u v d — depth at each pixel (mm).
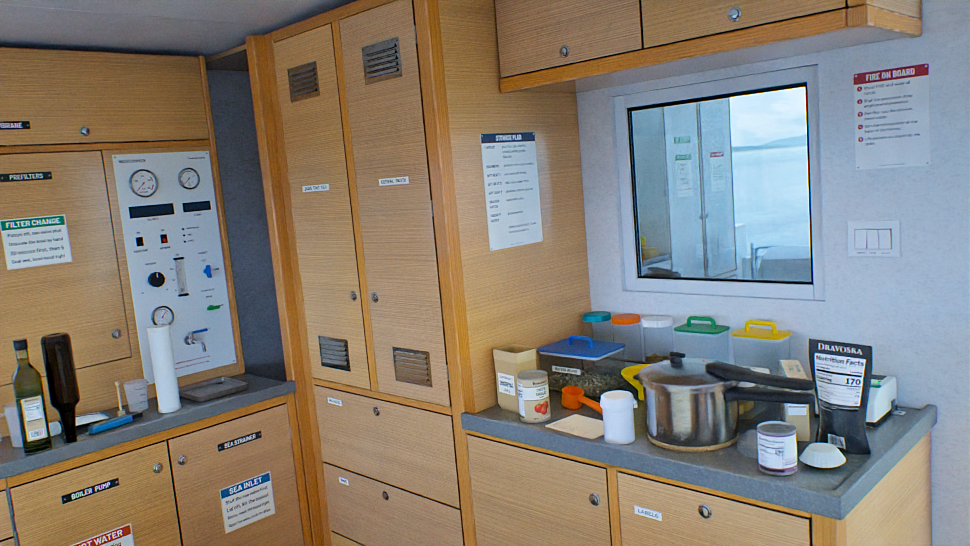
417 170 1911
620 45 1720
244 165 2864
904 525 1577
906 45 1619
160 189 2390
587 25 1772
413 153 1912
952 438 1672
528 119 2073
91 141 2246
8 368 2110
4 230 2093
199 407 2181
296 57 2199
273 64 2286
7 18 1902
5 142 2090
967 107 1560
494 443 1867
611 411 1644
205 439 2205
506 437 1816
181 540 2172
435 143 1851
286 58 2234
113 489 2027
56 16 1934
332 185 2171
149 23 2097
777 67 1812
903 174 1660
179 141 2433
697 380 1557
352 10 1993
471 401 1947
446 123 1860
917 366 1699
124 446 2044
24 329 2136
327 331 2302
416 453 2089
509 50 1945
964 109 1564
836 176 1757
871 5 1388
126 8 1935
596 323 2298
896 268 1698
